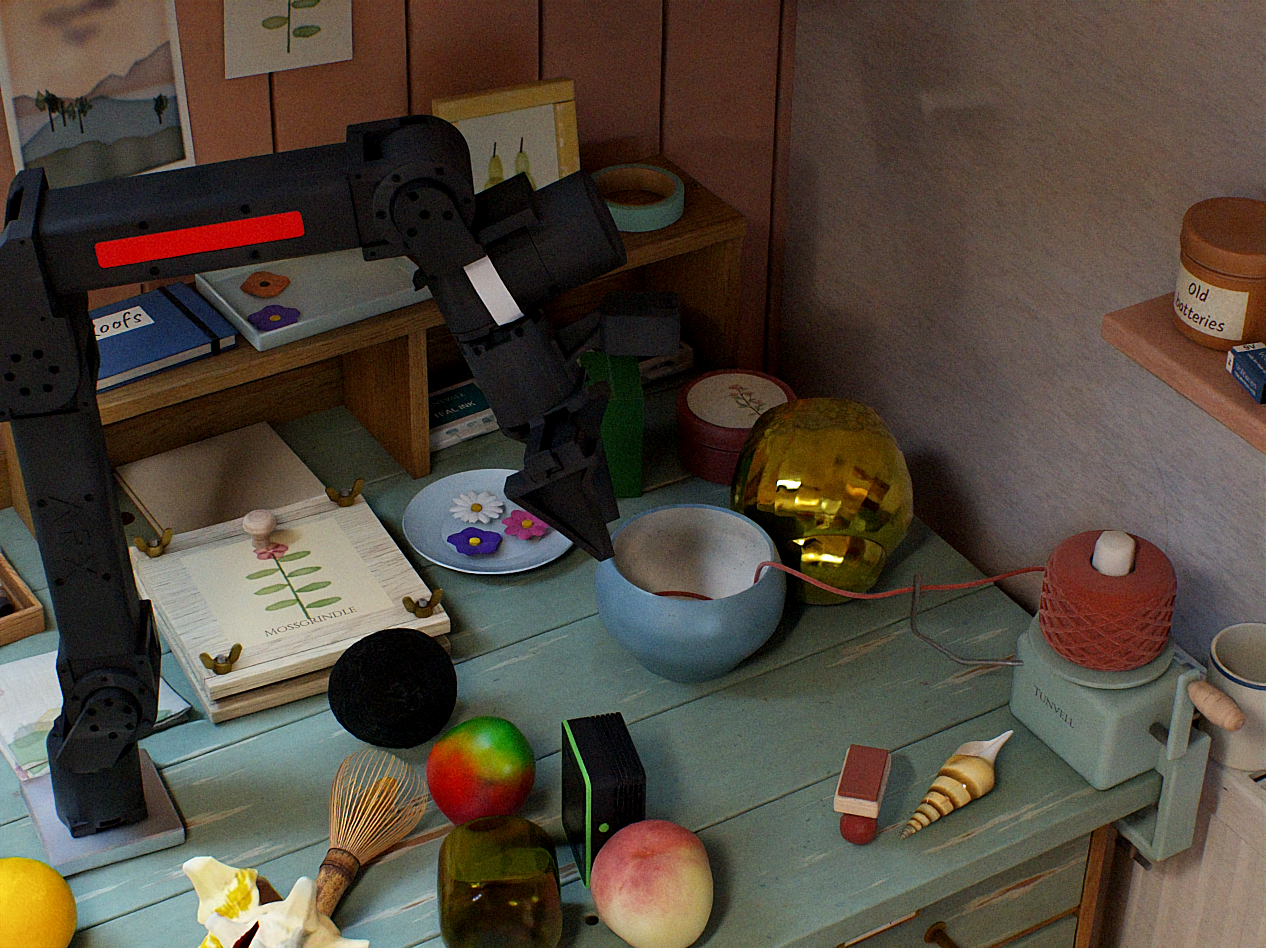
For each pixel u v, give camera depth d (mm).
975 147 2135
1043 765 1848
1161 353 1791
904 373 2324
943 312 2244
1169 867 2011
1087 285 2058
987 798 1819
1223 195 1887
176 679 1913
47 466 1592
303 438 2177
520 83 2185
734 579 1975
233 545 1987
